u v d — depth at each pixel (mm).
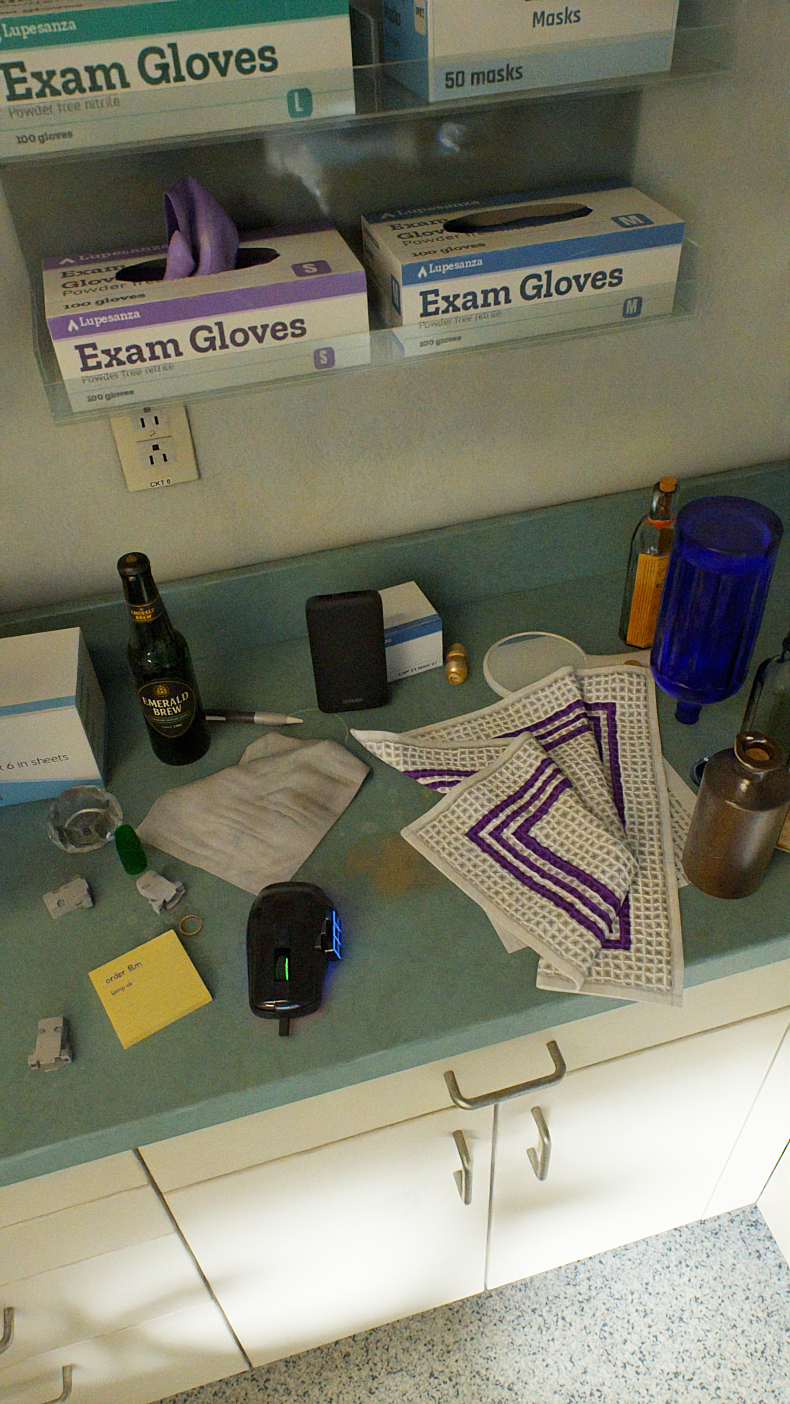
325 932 817
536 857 895
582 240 799
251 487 1018
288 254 797
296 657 1117
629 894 865
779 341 1075
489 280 800
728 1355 1354
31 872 916
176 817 940
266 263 785
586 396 1055
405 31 718
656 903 858
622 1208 1256
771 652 1088
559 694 1029
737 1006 949
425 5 672
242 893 889
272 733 1005
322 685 1015
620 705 1024
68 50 626
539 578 1179
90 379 765
